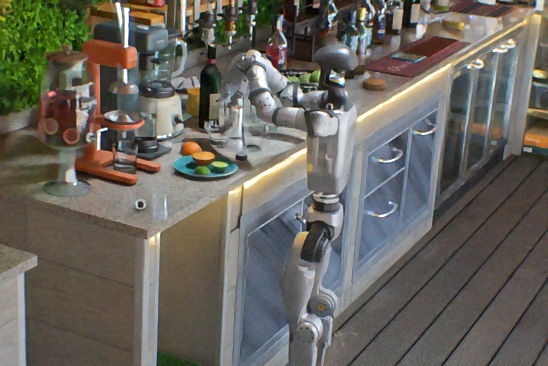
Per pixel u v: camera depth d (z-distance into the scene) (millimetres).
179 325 3678
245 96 4292
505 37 6086
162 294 3674
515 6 6564
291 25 4905
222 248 3501
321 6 5350
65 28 3766
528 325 4635
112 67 3462
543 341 4507
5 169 3346
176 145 3669
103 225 3038
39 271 3245
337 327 4507
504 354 4379
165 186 3295
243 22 4960
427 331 4524
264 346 3951
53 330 3288
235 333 3692
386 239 4965
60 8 3756
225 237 3483
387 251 5022
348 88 4513
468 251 5351
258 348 3903
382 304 4736
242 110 3751
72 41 3893
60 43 3757
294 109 3434
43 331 3309
